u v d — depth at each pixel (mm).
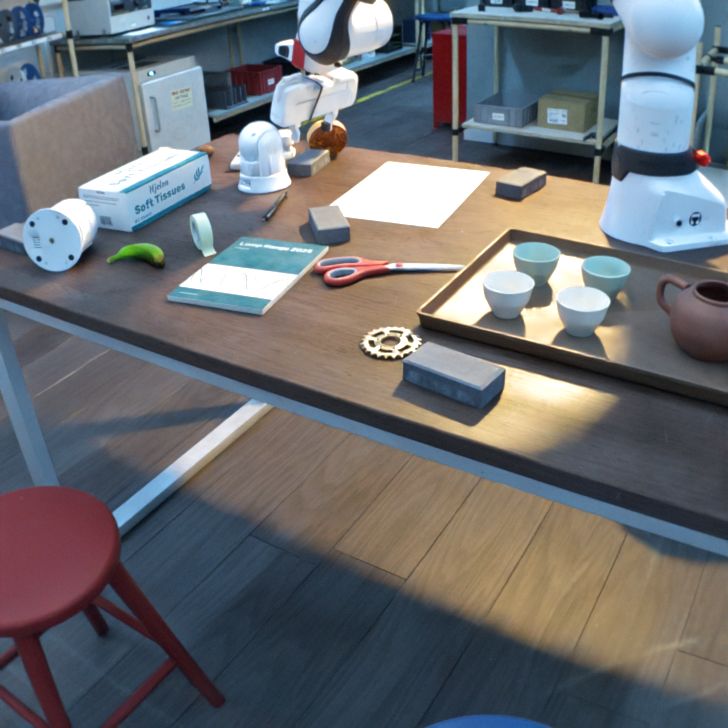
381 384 821
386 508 1718
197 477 1843
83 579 976
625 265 942
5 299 1111
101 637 1427
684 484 653
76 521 1077
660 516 648
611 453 699
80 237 1104
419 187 1354
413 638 1401
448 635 1402
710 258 1054
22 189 2287
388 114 4798
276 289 1014
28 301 1073
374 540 1633
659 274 1007
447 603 1470
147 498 1741
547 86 3820
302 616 1462
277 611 1476
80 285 1083
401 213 1247
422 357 816
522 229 1113
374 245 1142
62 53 3944
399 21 6861
